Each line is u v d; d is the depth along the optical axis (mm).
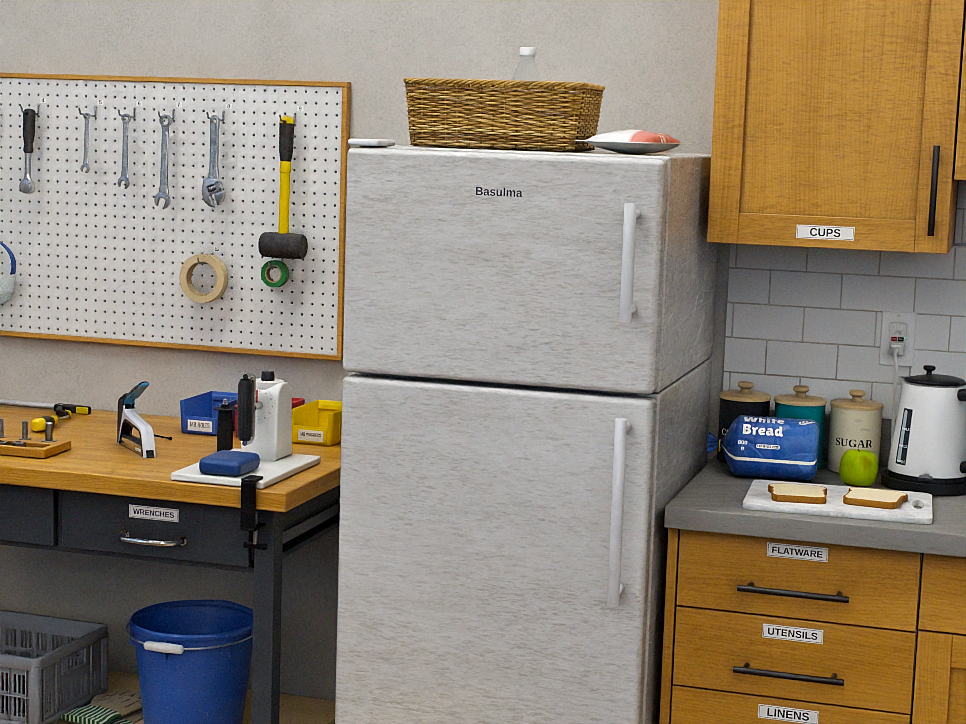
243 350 4067
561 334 3155
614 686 3206
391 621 3322
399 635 3321
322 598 4118
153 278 4118
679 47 3715
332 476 3590
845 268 3658
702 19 3694
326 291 3993
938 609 3120
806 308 3692
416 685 3323
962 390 3388
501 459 3217
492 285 3182
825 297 3677
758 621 3219
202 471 3423
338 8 3929
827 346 3689
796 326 3703
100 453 3689
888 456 3669
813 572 3178
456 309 3208
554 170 3122
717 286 3752
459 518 3256
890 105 3299
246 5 3994
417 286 3225
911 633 3140
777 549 3192
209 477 3411
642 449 3136
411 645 3316
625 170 3084
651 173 3071
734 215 3402
